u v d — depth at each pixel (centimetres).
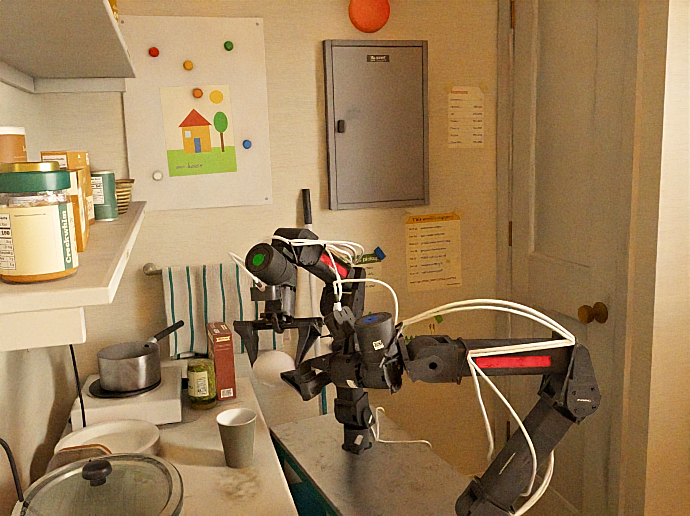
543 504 223.8
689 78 156.1
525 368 100.3
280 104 210.1
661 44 154.8
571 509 207.9
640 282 168.1
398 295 231.6
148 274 200.3
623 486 180.2
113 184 129.6
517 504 241.9
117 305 206.3
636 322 170.7
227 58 202.6
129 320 208.0
